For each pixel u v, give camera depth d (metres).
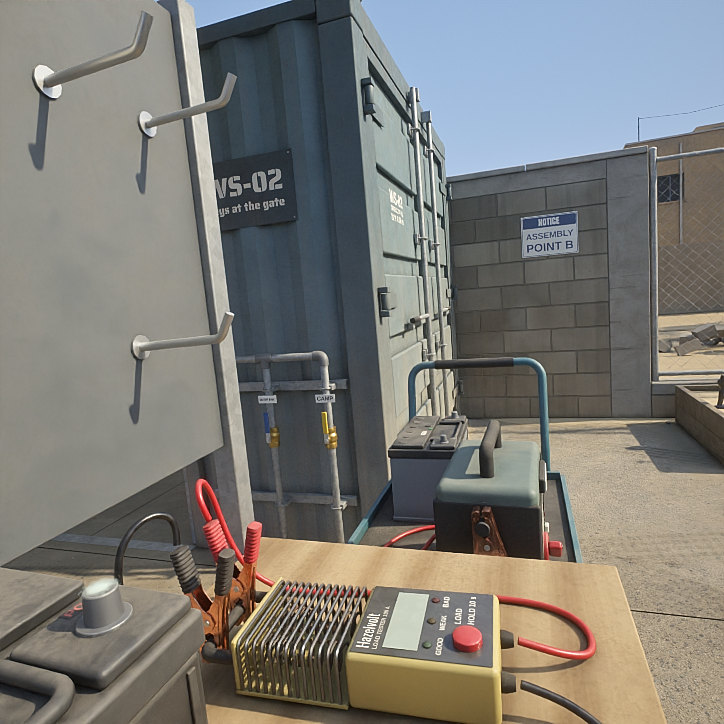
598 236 4.058
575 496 2.771
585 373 4.246
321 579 0.633
